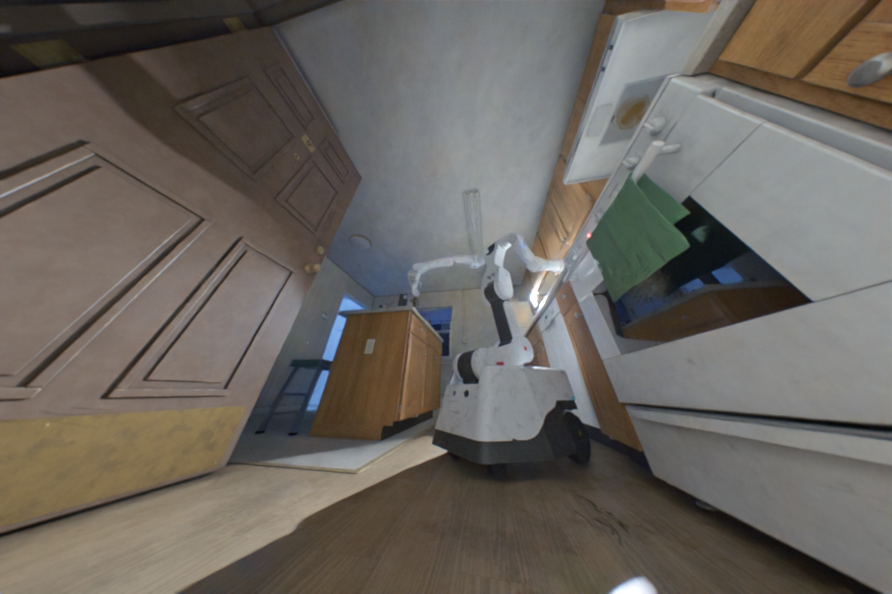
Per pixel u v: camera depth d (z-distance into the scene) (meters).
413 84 1.539
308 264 1.148
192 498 0.540
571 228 1.605
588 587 0.302
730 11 0.345
